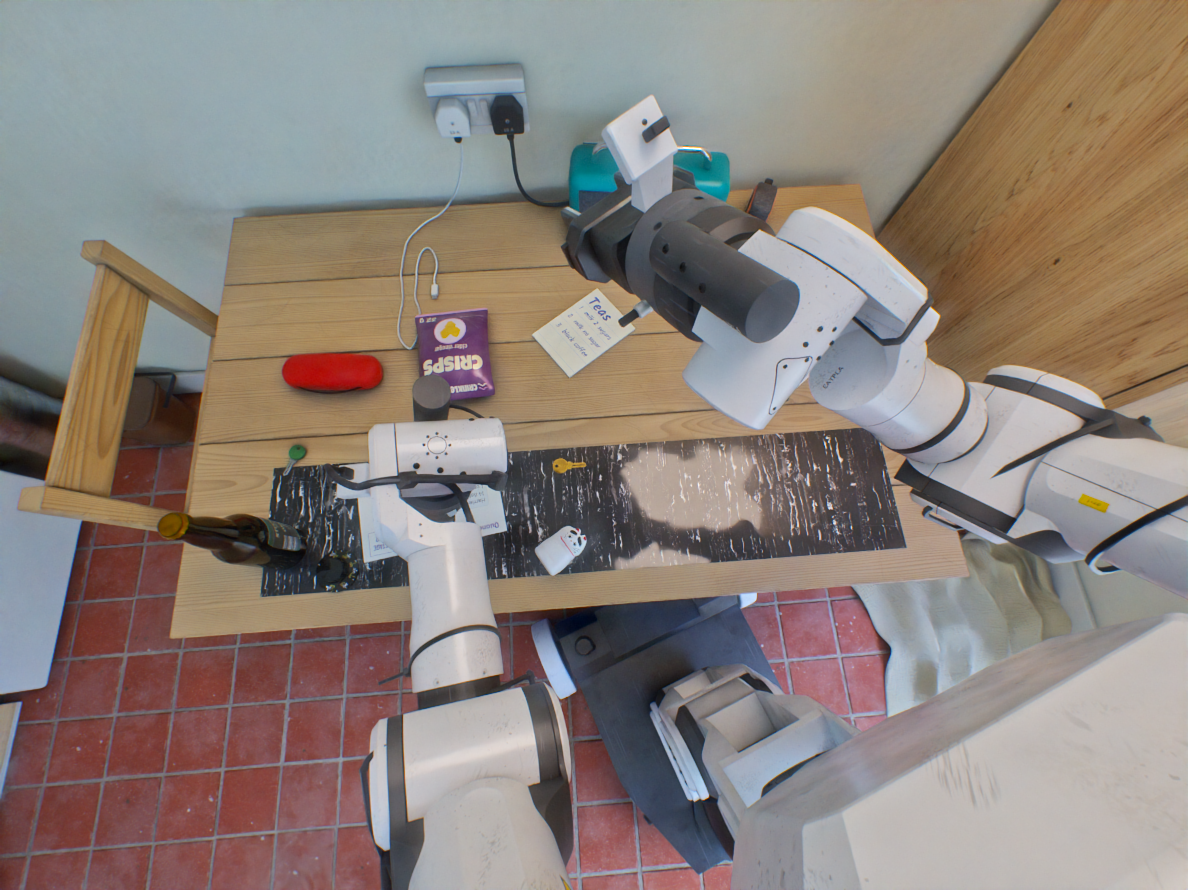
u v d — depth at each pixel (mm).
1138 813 154
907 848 167
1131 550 321
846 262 269
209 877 1288
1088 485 346
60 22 665
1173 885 139
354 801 1336
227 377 862
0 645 1266
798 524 798
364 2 669
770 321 263
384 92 785
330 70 748
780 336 287
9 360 1423
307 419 842
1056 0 732
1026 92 771
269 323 892
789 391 310
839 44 768
